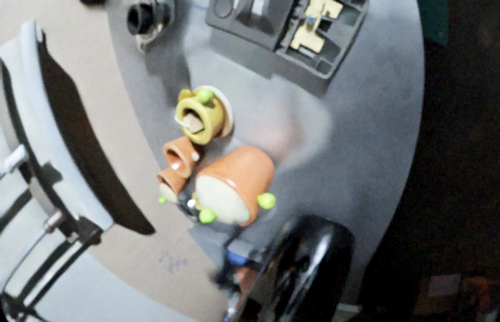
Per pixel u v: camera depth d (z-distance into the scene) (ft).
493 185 1.405
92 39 0.739
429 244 3.159
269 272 0.552
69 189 0.703
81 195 0.624
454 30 1.145
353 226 0.653
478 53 0.964
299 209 0.760
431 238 3.058
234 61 0.548
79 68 0.719
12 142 0.325
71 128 0.741
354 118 0.455
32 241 0.348
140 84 0.884
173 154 0.862
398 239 3.730
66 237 0.592
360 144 0.482
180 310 1.453
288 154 0.638
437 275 3.302
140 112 1.039
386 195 0.509
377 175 0.496
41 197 0.488
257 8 0.357
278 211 0.840
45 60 0.487
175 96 0.779
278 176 0.718
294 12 0.360
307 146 0.582
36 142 0.507
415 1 0.203
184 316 1.489
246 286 1.448
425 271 3.596
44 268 0.409
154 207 1.314
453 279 2.608
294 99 0.521
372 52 0.342
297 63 0.429
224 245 1.187
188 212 1.387
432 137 2.285
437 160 2.371
